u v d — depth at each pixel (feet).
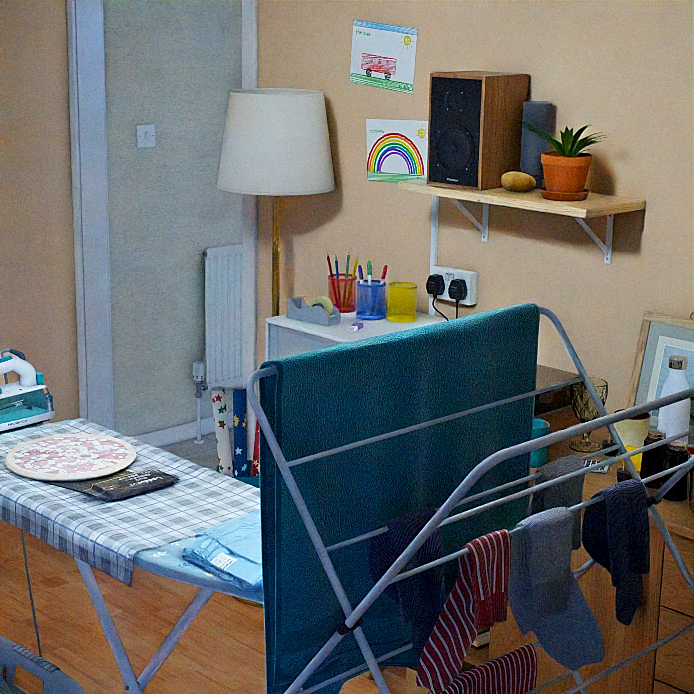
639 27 10.750
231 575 7.007
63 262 16.872
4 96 15.891
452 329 5.865
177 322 18.280
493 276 12.230
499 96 11.259
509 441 6.362
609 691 10.109
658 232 10.928
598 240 11.159
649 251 11.017
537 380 12.061
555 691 10.489
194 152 17.938
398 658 6.150
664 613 9.639
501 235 12.088
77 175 16.620
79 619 13.350
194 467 8.632
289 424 5.319
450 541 6.109
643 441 10.681
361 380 5.544
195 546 7.253
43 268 16.692
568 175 10.748
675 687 9.697
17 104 16.027
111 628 8.560
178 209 17.935
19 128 16.104
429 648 5.063
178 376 18.467
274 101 12.446
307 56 13.484
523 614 5.911
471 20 11.940
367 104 13.004
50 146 16.437
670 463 9.751
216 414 14.298
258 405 5.135
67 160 16.636
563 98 11.377
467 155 11.297
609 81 11.029
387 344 5.613
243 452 14.806
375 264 13.273
